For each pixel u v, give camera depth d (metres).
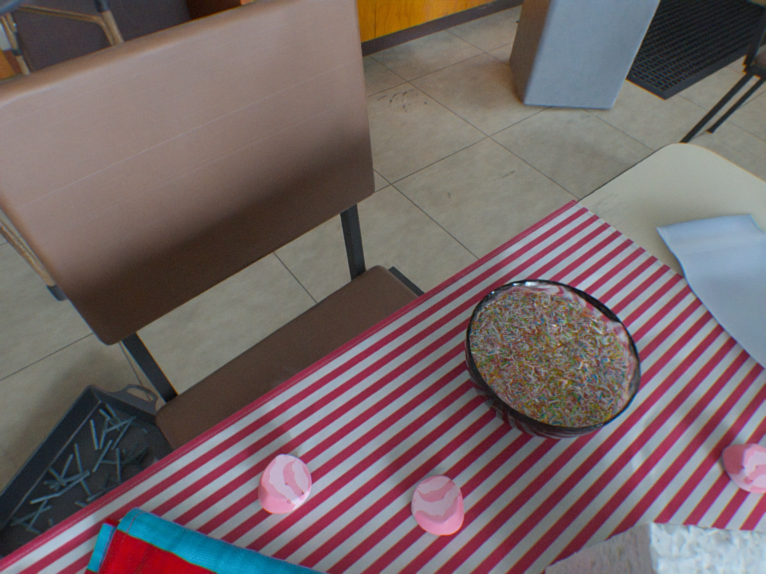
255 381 0.627
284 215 0.563
